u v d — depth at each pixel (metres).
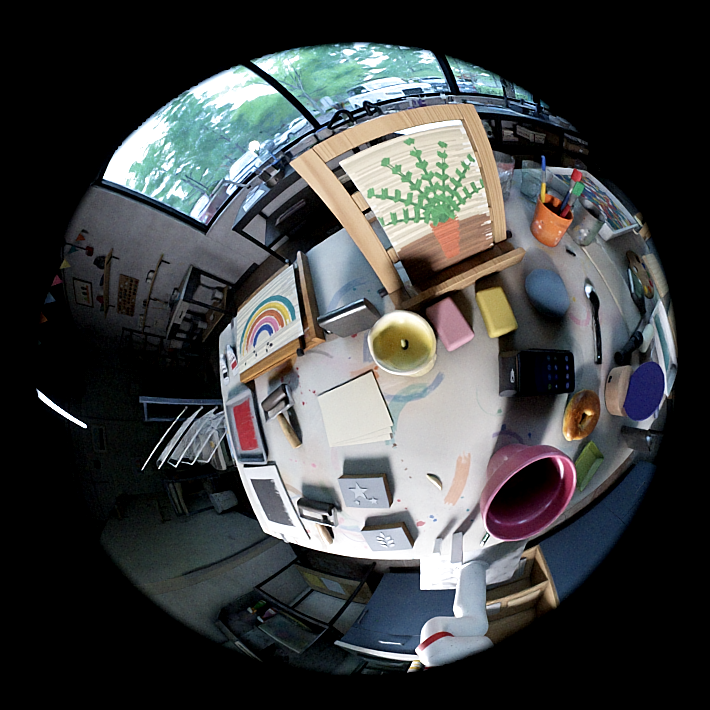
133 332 1.592
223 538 0.896
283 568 0.832
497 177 0.130
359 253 0.404
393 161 0.134
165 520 0.799
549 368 0.181
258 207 0.870
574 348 0.173
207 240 1.327
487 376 0.257
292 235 1.826
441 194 0.174
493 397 0.247
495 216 0.197
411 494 0.278
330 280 0.429
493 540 0.172
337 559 1.024
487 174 0.131
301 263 0.439
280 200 1.319
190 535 0.743
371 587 0.806
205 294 2.023
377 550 0.256
